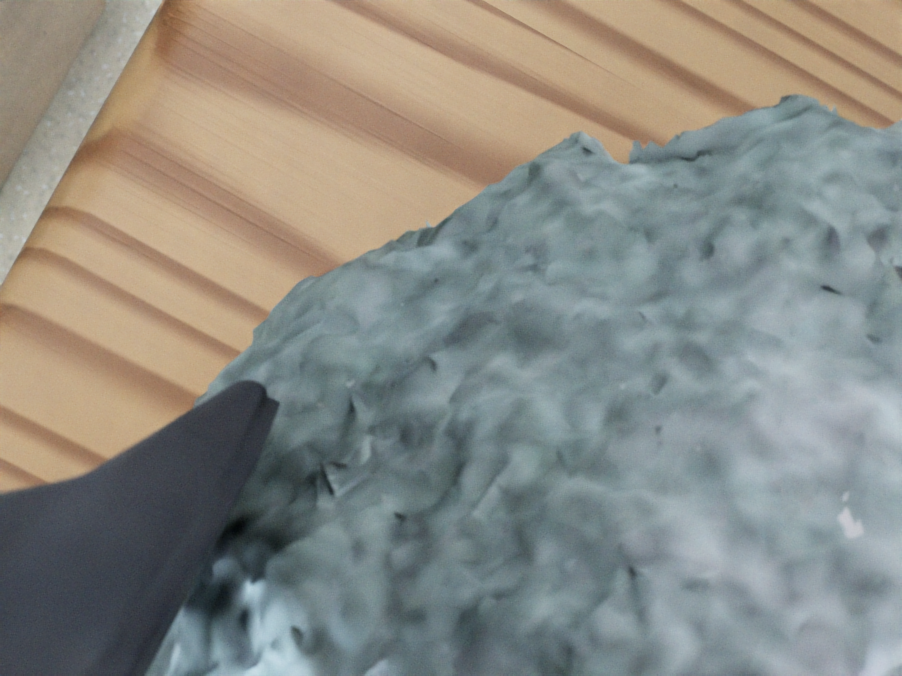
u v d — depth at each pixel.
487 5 0.187
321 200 0.185
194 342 0.183
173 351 0.183
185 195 0.183
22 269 0.183
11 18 0.738
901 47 0.192
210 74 0.184
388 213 0.185
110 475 0.083
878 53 0.192
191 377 0.183
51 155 0.949
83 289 0.182
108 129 0.183
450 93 0.186
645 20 0.189
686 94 0.189
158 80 0.183
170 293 0.183
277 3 0.184
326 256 0.185
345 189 0.185
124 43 0.954
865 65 0.191
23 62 0.814
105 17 0.953
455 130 0.186
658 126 0.189
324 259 0.185
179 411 0.183
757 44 0.190
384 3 0.186
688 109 0.189
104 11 0.953
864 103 0.191
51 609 0.068
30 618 0.066
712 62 0.190
